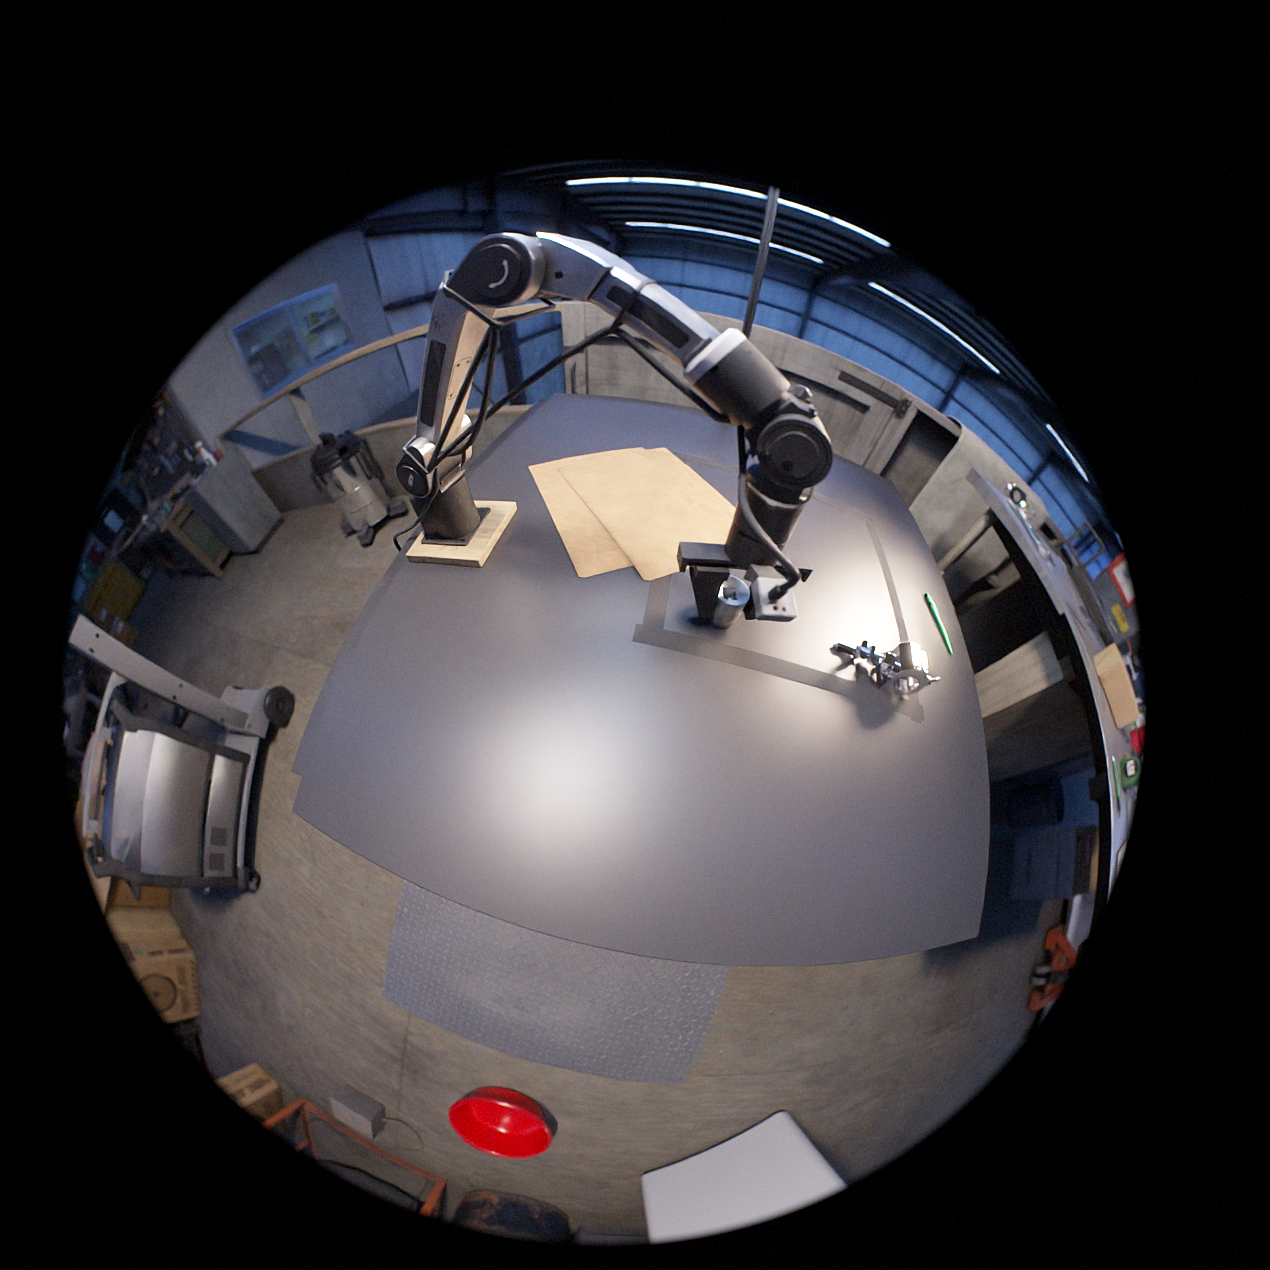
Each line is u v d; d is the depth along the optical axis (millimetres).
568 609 405
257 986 664
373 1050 667
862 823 308
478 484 515
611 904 287
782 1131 438
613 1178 435
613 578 424
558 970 880
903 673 321
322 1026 666
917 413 600
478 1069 698
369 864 983
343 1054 623
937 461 717
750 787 328
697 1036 771
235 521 1331
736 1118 578
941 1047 505
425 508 364
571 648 385
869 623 412
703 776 333
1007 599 696
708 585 328
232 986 610
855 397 651
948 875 269
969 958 707
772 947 264
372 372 2052
